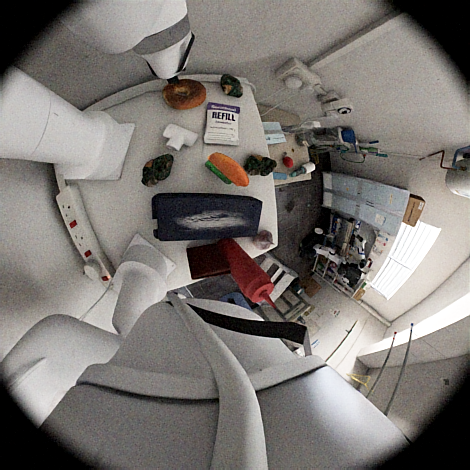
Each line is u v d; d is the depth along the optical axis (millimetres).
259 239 323
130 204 197
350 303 1639
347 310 1540
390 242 836
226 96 174
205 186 254
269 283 177
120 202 183
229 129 210
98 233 169
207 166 225
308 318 1911
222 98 174
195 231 236
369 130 273
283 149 492
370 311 1052
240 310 51
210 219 239
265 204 330
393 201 573
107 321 154
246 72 143
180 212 212
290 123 444
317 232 2131
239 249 263
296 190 1672
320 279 2743
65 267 85
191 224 228
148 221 228
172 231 217
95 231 163
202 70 117
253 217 276
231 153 247
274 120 413
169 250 270
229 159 148
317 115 385
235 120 204
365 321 1004
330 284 2223
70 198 85
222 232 259
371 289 1221
